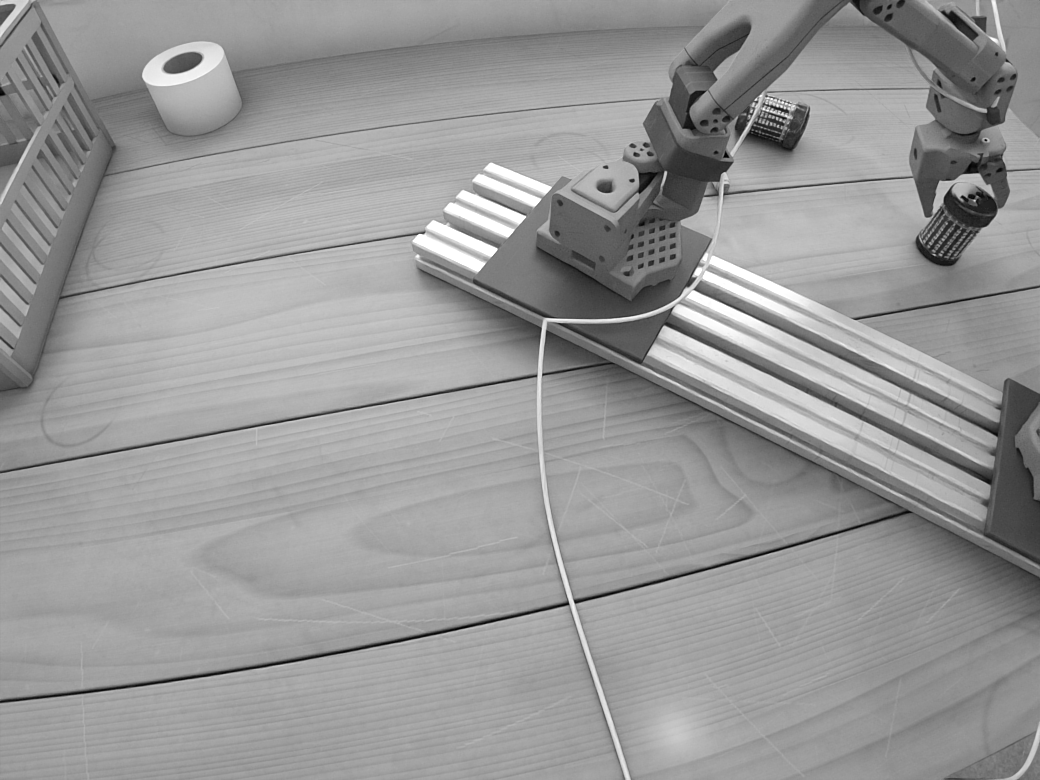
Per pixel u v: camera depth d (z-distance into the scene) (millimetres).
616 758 304
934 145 424
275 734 301
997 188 453
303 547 358
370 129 579
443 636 335
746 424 409
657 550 367
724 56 362
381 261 483
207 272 471
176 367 422
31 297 414
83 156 498
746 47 323
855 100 650
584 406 419
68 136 474
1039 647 336
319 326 446
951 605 351
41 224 432
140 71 618
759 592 354
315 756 297
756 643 338
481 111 597
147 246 485
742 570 361
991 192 577
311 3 612
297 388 417
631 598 351
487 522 372
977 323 477
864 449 375
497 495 382
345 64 641
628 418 415
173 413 402
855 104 645
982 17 413
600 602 349
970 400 399
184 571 345
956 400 399
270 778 289
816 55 701
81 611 327
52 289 442
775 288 445
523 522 373
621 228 383
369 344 439
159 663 316
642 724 314
